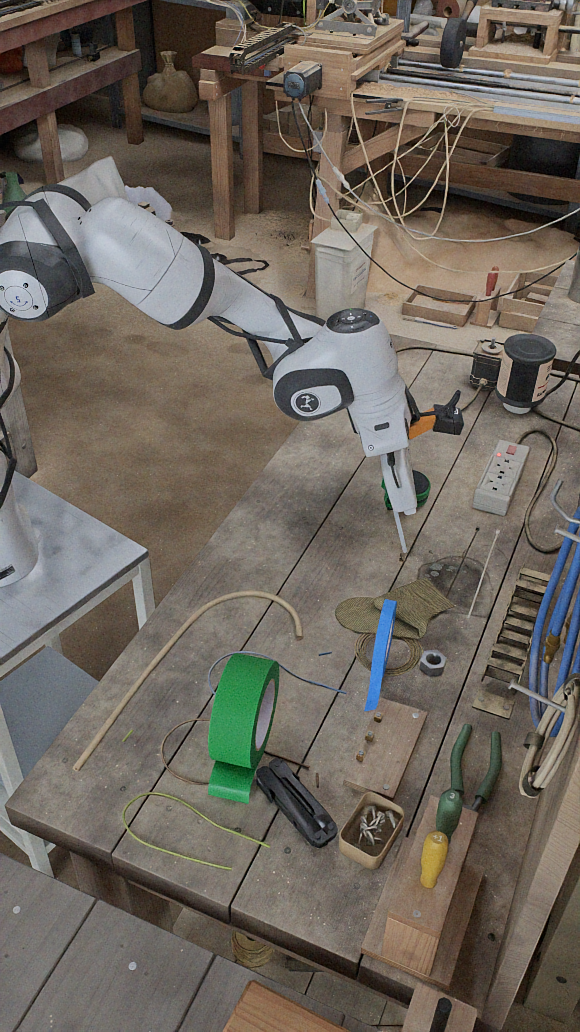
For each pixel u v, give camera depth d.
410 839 0.974
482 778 1.047
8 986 0.865
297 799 1.005
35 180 4.840
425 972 0.861
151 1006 0.852
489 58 3.495
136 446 3.002
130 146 5.273
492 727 1.102
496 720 1.110
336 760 1.063
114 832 0.989
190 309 1.155
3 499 1.464
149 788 1.031
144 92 5.392
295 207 4.595
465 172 4.004
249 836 0.987
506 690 1.146
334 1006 1.479
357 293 3.638
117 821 0.999
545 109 3.150
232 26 3.806
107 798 1.021
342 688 1.145
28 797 1.021
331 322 1.217
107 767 1.052
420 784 1.040
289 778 1.023
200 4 4.742
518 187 3.949
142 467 2.914
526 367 1.541
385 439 1.250
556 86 3.397
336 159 3.545
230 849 0.975
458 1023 0.723
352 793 1.030
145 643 1.199
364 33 3.272
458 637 1.214
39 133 4.569
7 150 5.195
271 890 0.941
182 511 2.748
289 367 1.239
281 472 1.487
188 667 1.168
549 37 3.398
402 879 0.843
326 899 0.934
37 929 0.907
